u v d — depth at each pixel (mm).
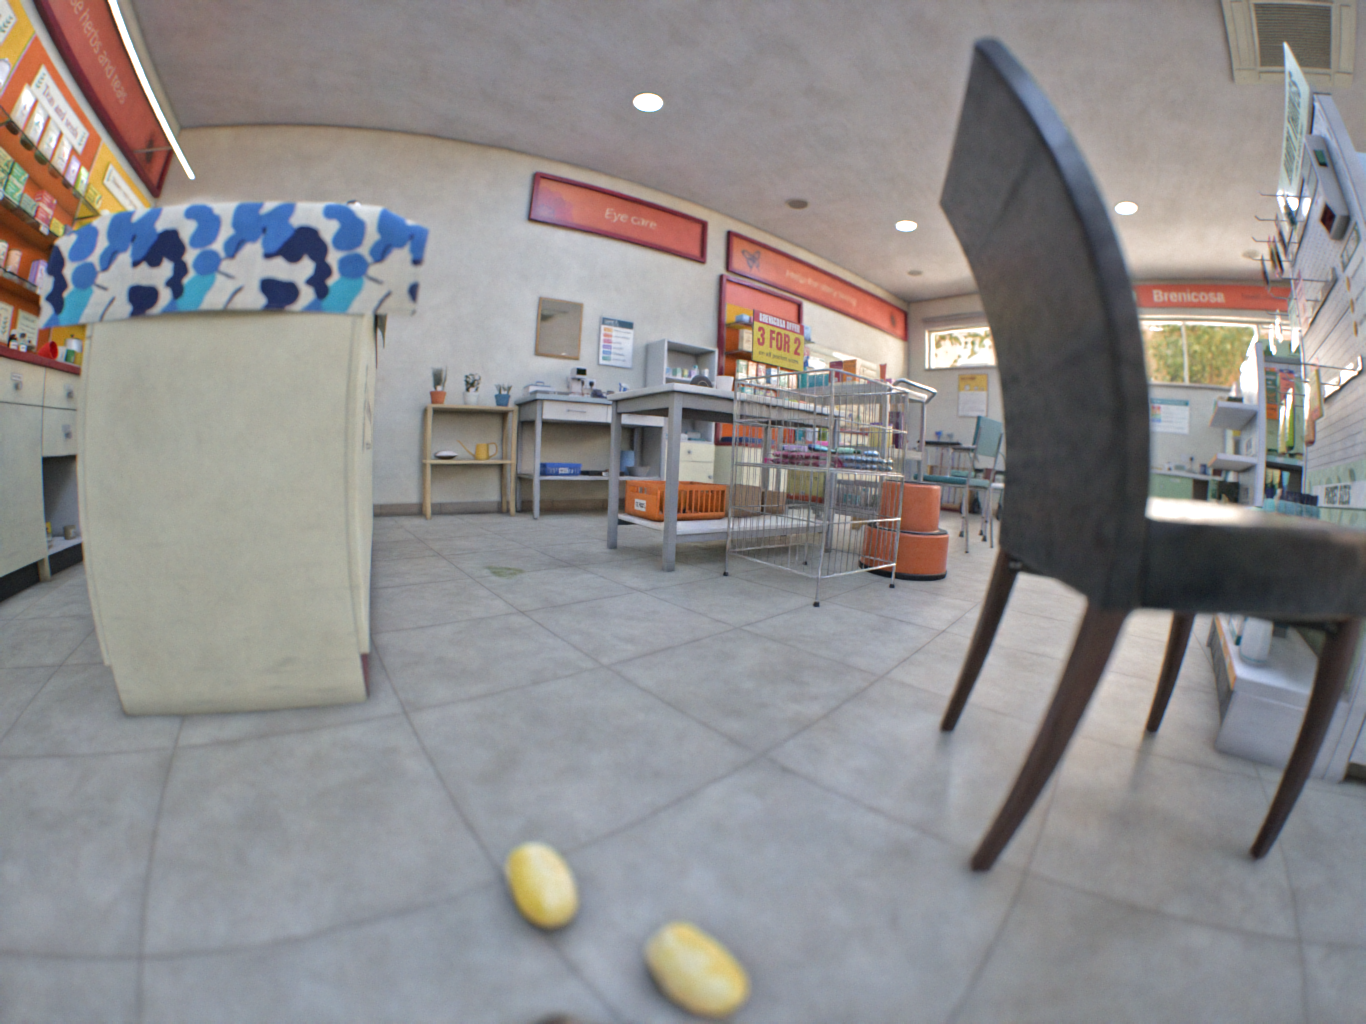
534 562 2057
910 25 1595
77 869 176
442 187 2955
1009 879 417
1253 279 2395
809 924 404
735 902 442
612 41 2006
